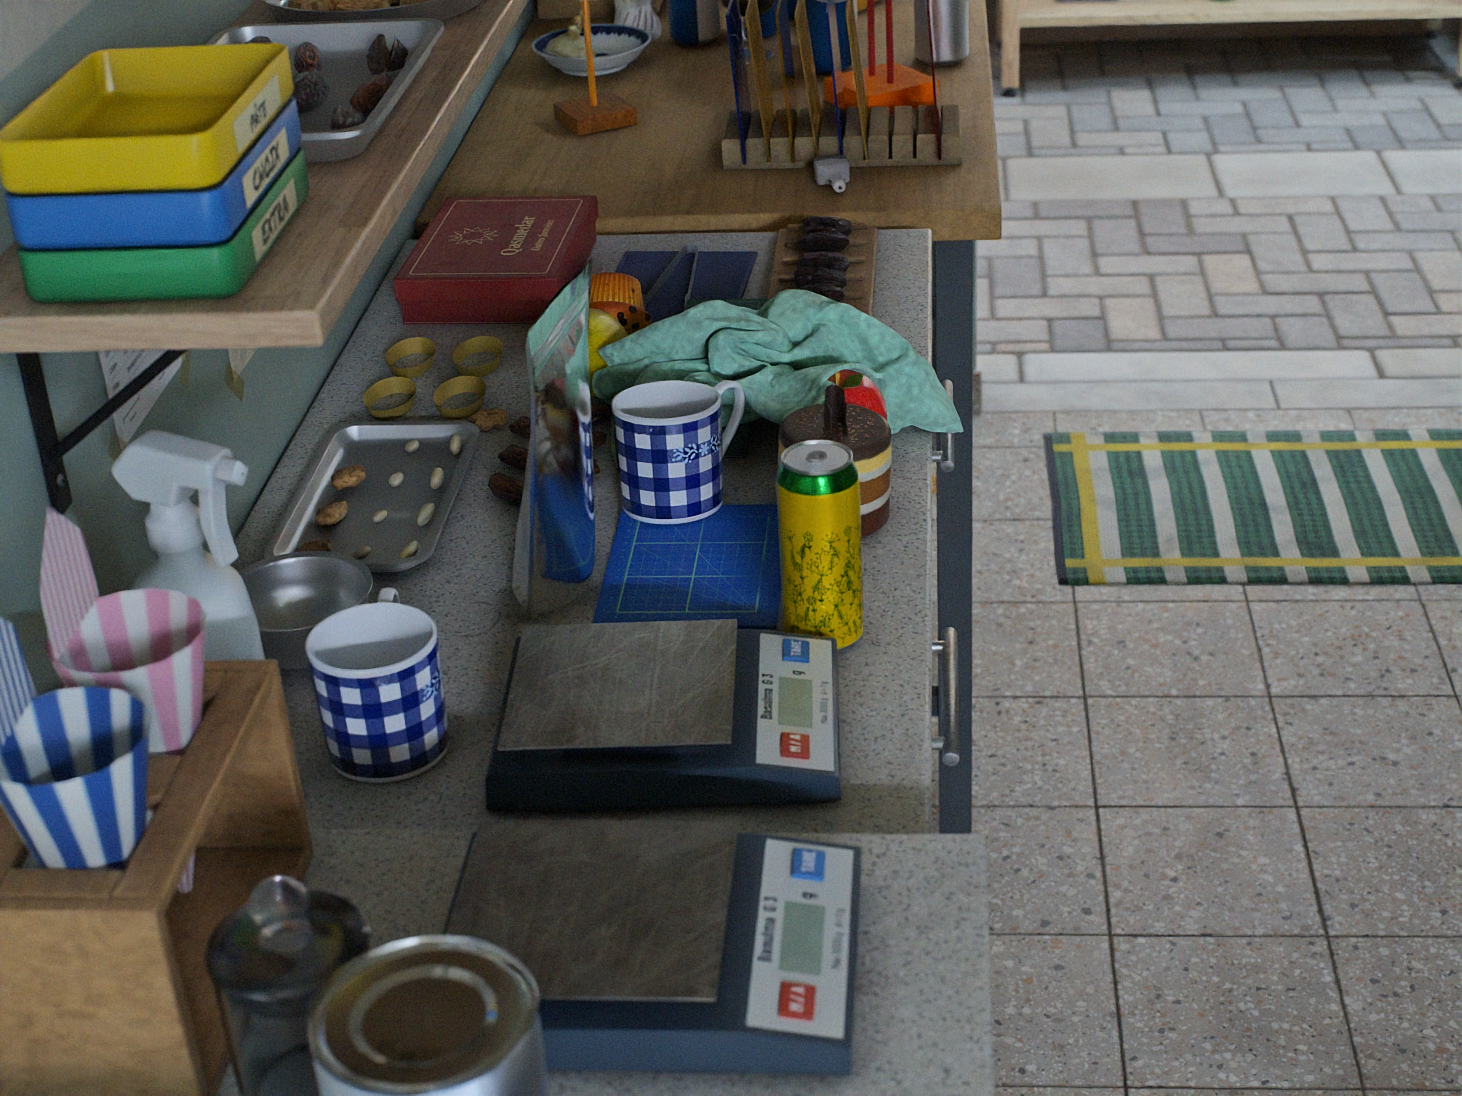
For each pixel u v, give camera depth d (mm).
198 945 1162
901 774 1354
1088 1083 2304
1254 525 3330
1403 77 5220
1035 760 2826
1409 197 4519
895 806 1325
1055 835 2684
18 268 1239
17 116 1176
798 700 1376
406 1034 942
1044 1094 2293
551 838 1167
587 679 1378
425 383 1905
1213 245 4337
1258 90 5187
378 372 1931
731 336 1729
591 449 1545
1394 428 3596
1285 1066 2308
